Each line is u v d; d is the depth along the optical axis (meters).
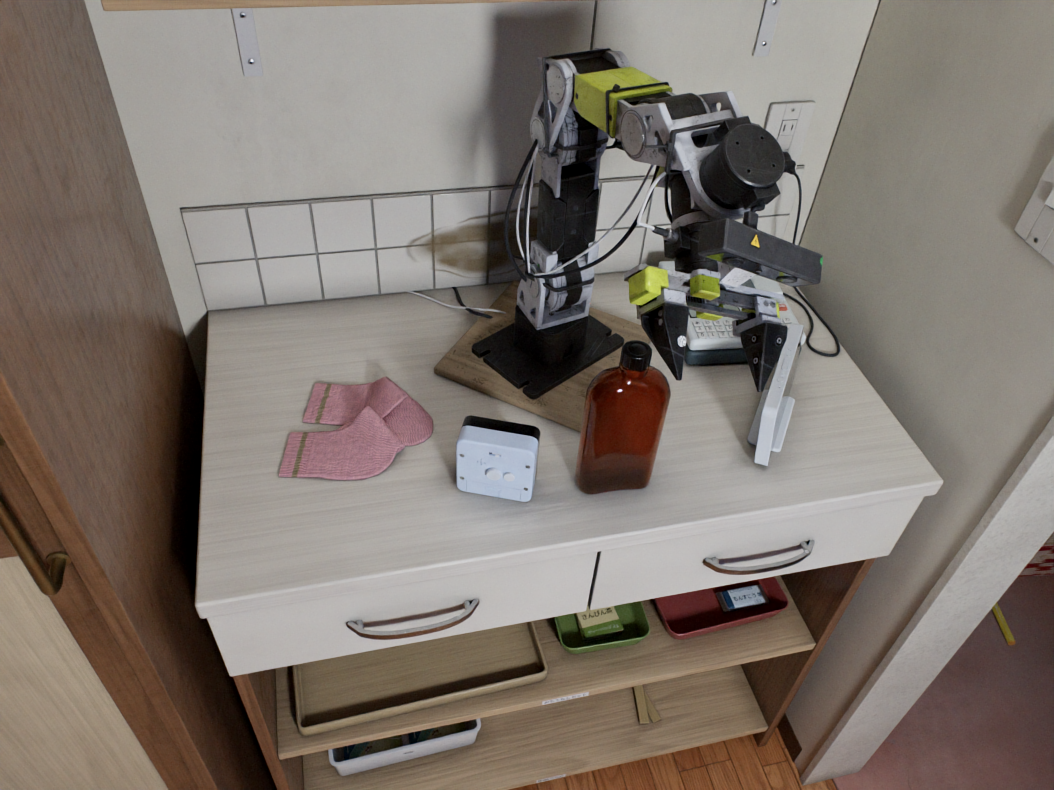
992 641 1.884
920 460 1.088
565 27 1.055
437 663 1.324
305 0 0.755
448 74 1.060
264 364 1.138
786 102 1.202
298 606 0.937
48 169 0.715
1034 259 0.936
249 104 1.027
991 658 1.853
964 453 1.083
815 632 1.396
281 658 1.002
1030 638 1.895
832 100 1.224
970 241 1.026
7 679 0.883
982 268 1.013
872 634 1.337
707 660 1.363
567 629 1.382
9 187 0.622
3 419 0.590
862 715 1.427
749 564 1.116
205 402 1.081
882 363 1.225
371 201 1.151
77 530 0.684
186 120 1.022
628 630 1.388
